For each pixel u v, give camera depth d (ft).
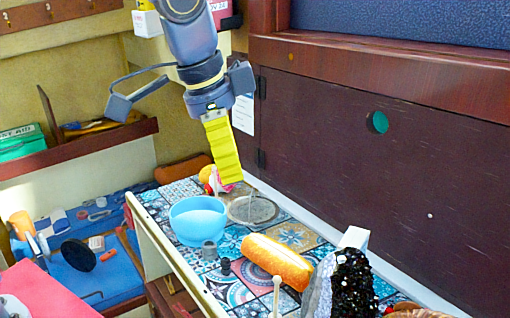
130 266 4.258
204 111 1.225
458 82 1.479
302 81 2.287
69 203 5.527
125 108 1.257
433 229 1.810
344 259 1.537
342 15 2.073
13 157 4.706
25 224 4.891
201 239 2.488
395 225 2.006
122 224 5.299
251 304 2.075
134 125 4.977
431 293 1.943
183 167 5.436
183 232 2.487
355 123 2.027
